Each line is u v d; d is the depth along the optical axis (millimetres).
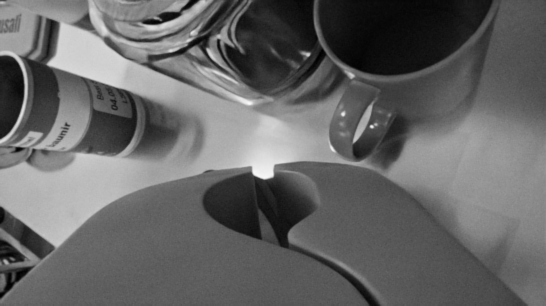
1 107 309
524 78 217
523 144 215
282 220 109
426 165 238
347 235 53
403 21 247
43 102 272
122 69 378
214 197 86
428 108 209
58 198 410
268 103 295
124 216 69
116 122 333
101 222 68
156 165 345
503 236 216
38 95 269
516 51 220
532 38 217
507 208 216
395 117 242
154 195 82
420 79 156
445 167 233
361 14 224
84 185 391
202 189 83
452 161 231
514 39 221
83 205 389
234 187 98
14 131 265
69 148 316
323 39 173
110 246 58
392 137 249
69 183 403
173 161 336
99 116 316
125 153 365
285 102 288
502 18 225
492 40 226
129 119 346
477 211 223
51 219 413
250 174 108
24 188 442
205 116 323
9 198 454
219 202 89
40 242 1816
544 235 207
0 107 309
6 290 1432
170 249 55
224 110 315
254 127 300
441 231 51
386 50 251
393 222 56
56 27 437
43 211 421
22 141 279
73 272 51
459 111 232
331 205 64
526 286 209
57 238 405
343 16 208
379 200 64
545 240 207
